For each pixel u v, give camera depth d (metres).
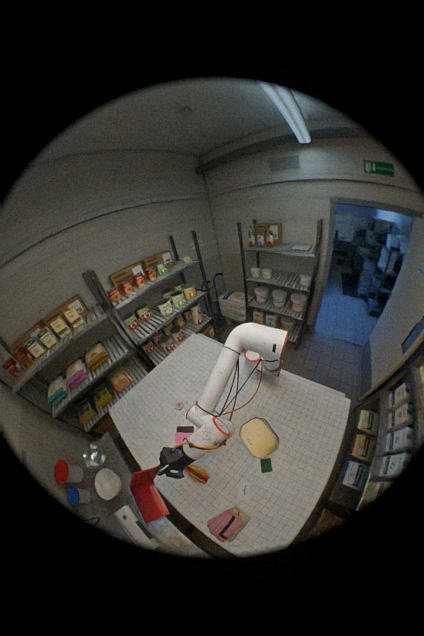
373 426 0.783
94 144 0.552
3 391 0.389
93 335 1.341
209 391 0.512
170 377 1.136
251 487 0.456
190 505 0.403
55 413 0.717
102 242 1.159
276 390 0.890
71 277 1.023
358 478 0.493
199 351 1.318
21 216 0.453
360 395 1.204
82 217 0.888
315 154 0.821
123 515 0.286
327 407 0.692
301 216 1.409
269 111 0.551
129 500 0.394
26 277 0.668
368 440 0.711
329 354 1.868
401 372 0.592
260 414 0.786
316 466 0.451
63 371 1.096
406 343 0.671
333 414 0.643
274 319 2.242
